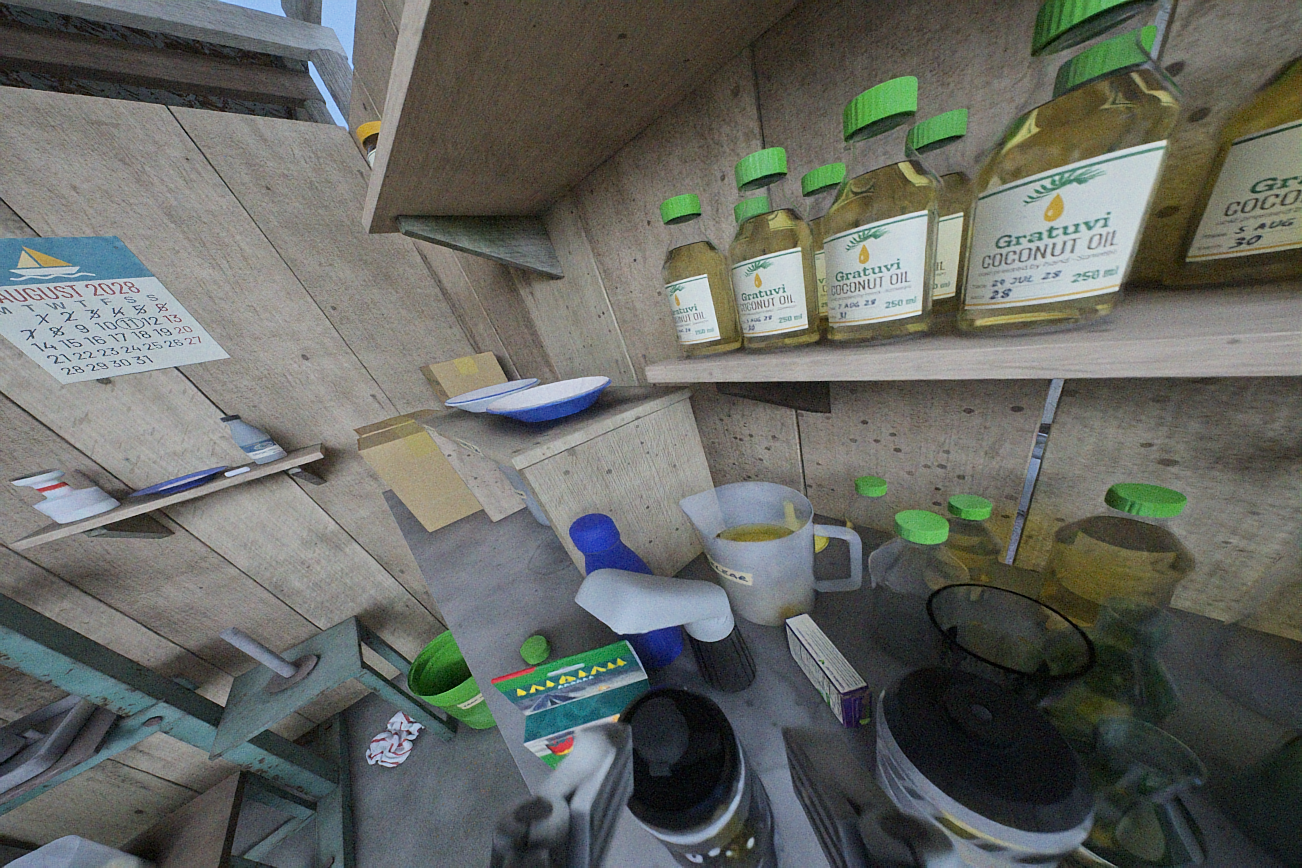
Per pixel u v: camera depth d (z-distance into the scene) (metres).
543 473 0.358
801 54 0.308
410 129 0.340
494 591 0.583
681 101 0.391
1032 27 0.230
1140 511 0.263
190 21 0.828
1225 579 0.314
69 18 0.838
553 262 0.683
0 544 0.767
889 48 0.274
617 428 0.409
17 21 0.816
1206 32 0.197
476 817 0.891
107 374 0.809
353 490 1.147
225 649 1.023
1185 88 0.209
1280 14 0.183
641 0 0.255
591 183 0.535
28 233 0.722
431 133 0.353
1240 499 0.282
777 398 0.382
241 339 0.932
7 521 0.766
